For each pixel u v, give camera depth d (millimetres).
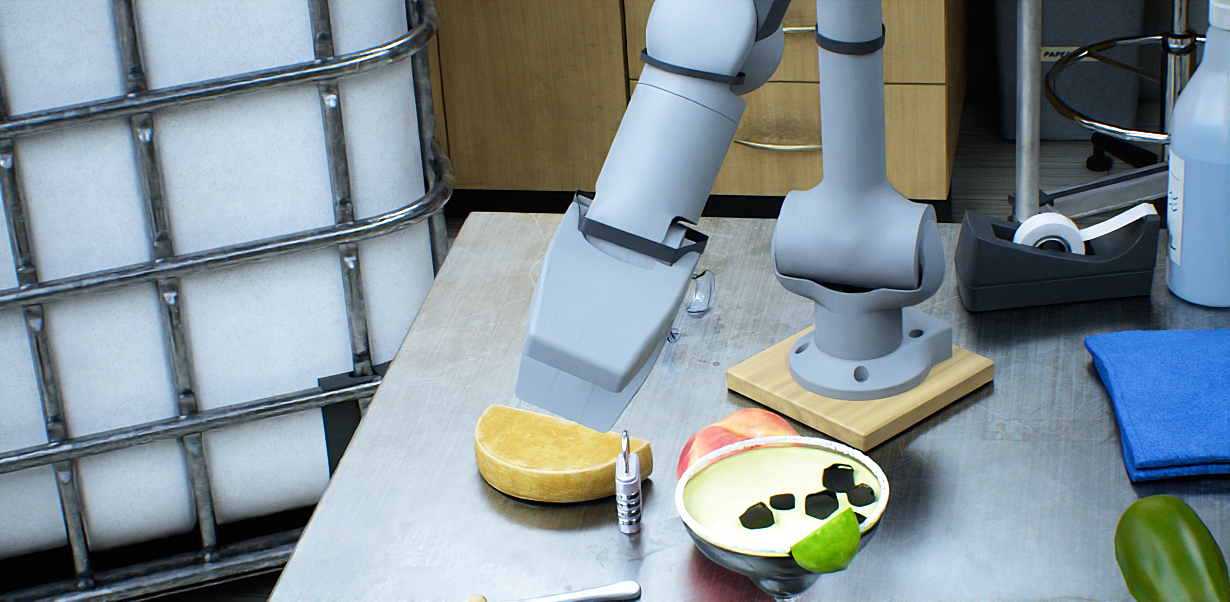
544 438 1871
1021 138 3470
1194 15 4512
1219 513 1782
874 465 1547
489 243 2219
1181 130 1992
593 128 4133
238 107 3016
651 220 1526
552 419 1893
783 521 1516
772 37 1552
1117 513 1790
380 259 3168
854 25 1804
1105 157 4355
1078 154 4415
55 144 2965
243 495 3252
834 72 1826
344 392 3184
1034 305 2058
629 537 1803
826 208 1882
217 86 2961
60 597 3193
